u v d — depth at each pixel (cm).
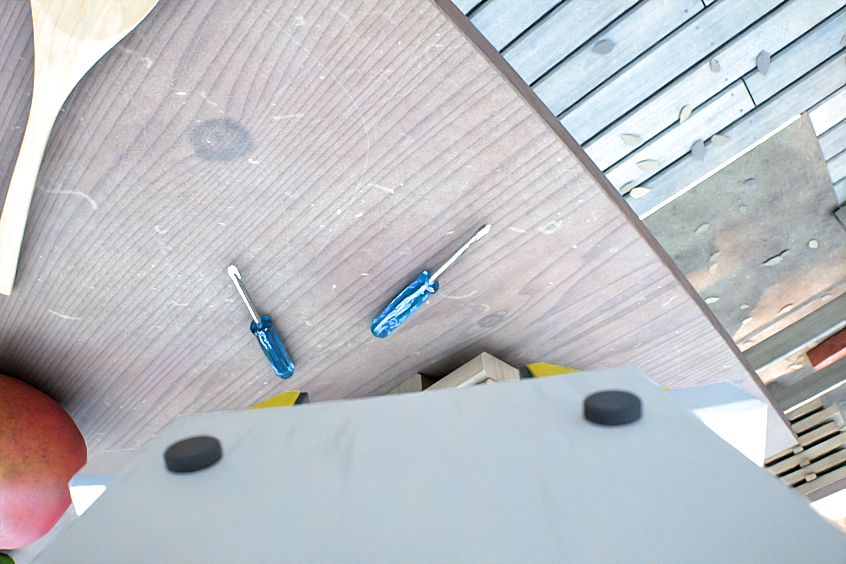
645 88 103.5
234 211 23.3
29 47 17.0
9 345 28.8
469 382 28.6
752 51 97.7
